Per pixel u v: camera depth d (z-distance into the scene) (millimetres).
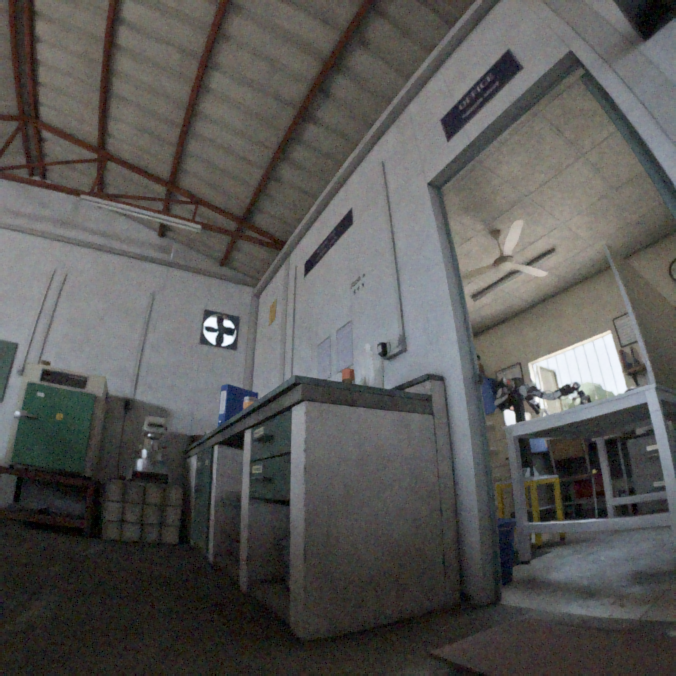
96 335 3536
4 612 739
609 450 3358
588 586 1103
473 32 1767
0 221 3324
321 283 3006
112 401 3394
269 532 1537
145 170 3530
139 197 3312
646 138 904
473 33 1766
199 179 3540
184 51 2391
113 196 3180
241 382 4185
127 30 2226
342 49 2228
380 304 2168
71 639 703
